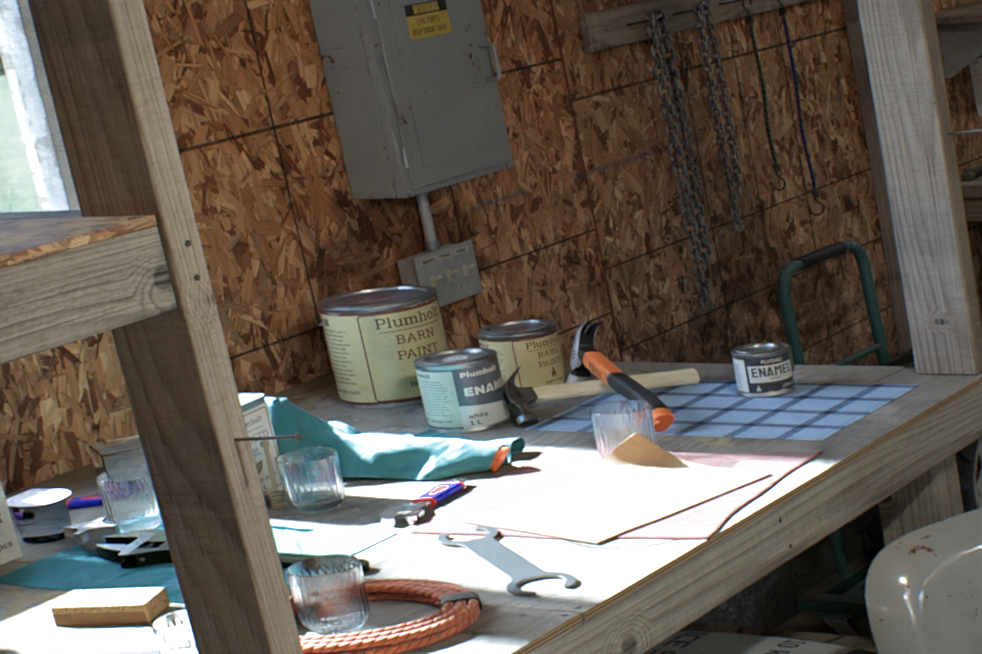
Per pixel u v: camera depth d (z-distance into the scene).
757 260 4.824
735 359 3.176
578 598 2.400
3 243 1.809
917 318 3.168
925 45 3.019
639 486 2.789
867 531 4.402
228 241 3.512
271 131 3.589
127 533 2.787
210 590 1.994
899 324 5.341
